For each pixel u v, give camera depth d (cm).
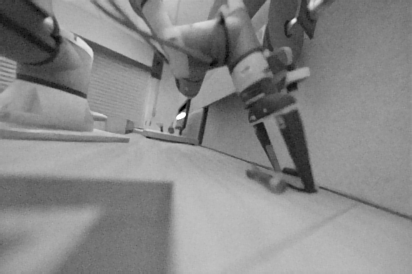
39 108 19.5
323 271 5.2
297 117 13.4
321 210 11.7
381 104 21.4
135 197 7.5
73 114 22.7
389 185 19.5
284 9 25.9
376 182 20.6
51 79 20.4
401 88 19.9
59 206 5.6
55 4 163.6
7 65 168.3
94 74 213.2
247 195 11.8
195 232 5.9
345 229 9.0
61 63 20.2
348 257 6.3
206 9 144.1
